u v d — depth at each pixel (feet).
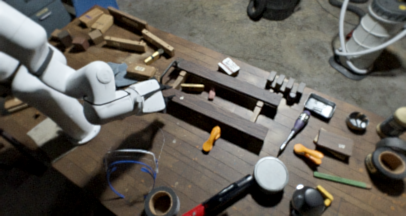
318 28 7.910
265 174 2.277
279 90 2.983
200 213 2.131
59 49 3.626
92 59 3.474
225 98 2.979
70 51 3.590
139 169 2.514
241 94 3.003
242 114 2.838
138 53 3.501
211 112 2.677
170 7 8.929
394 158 2.351
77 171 2.532
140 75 3.167
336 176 2.385
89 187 2.431
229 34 7.930
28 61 1.531
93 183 2.452
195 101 2.771
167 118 2.852
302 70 6.916
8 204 5.172
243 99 2.959
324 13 8.335
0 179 5.489
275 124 2.744
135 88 2.167
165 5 9.015
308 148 2.563
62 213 5.009
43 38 1.540
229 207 2.266
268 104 2.757
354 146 2.555
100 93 1.771
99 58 3.479
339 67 6.816
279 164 2.325
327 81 6.652
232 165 2.495
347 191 2.303
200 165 2.510
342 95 6.366
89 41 3.700
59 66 1.888
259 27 8.066
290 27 7.999
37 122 2.902
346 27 7.874
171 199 2.171
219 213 2.241
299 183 2.362
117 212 2.285
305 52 7.317
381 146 2.420
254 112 2.710
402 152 2.324
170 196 2.186
